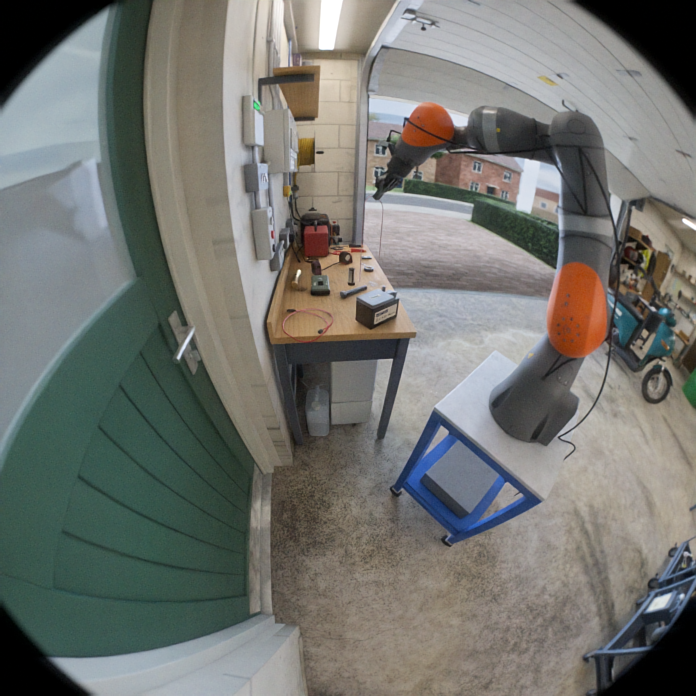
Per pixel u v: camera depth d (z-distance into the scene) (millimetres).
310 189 1872
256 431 1050
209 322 636
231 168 440
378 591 809
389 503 1165
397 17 394
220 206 468
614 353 2145
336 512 1128
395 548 977
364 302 890
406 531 1042
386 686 403
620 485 957
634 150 609
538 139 289
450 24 381
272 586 807
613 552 620
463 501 870
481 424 638
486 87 947
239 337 721
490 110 315
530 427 560
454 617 659
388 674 458
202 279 582
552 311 414
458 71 862
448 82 1008
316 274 1287
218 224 496
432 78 1000
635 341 2312
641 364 1559
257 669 223
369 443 1448
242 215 571
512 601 651
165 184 368
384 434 1426
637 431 1262
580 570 641
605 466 1114
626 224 1897
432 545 973
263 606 718
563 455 528
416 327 2364
